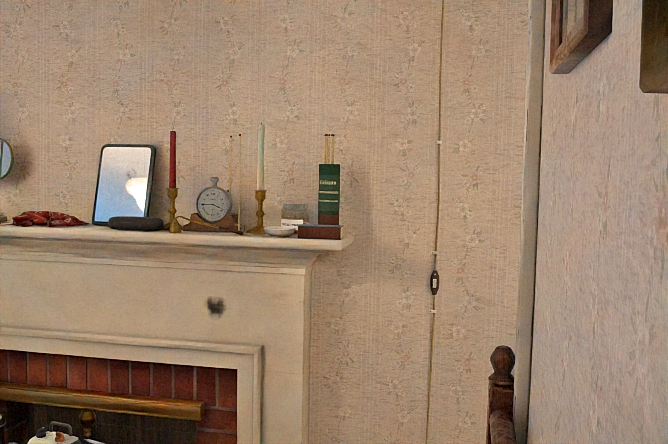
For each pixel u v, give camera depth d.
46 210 2.279
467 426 2.075
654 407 0.410
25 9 2.245
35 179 2.279
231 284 2.074
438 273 2.060
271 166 2.130
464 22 1.997
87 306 2.165
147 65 2.181
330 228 1.912
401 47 2.035
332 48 2.072
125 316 2.144
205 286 2.089
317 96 2.090
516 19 1.970
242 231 2.074
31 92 2.261
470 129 2.015
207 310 2.093
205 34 2.140
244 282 2.066
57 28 2.229
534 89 1.106
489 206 2.020
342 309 2.120
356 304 2.111
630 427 0.465
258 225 2.063
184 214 2.192
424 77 2.028
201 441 2.213
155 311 2.124
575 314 0.717
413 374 2.094
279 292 2.048
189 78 2.159
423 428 2.099
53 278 2.180
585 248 0.672
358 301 2.109
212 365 2.102
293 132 2.110
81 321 2.173
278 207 2.135
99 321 2.161
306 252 1.945
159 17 2.163
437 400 2.086
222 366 2.097
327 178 1.999
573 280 0.739
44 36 2.239
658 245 0.416
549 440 0.875
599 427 0.568
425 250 2.062
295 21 2.086
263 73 2.115
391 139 2.058
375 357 2.111
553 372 0.867
